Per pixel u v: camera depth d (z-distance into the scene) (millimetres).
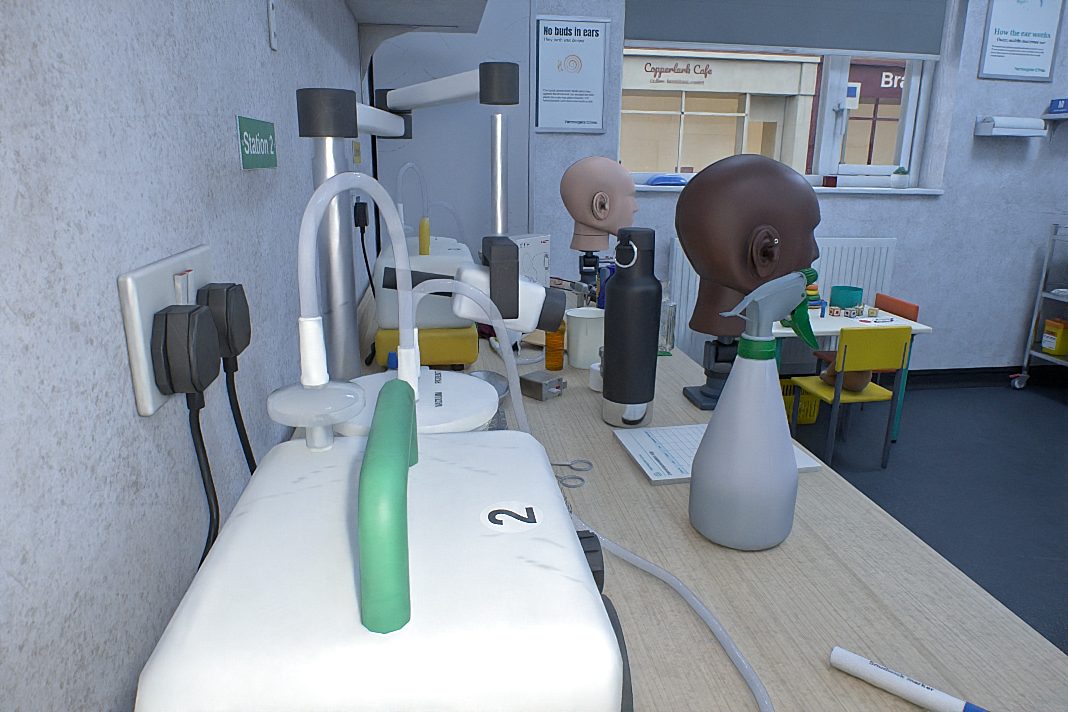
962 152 3193
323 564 264
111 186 379
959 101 3123
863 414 3132
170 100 467
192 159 509
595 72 2862
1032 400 3338
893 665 486
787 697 457
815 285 2953
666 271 3150
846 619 537
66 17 332
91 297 354
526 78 1964
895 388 2466
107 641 358
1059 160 3275
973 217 3293
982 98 3135
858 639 514
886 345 2405
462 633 227
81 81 347
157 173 443
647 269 873
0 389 276
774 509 613
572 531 305
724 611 547
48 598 305
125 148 397
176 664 213
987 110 3154
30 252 300
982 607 551
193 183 510
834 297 2962
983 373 3540
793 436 2733
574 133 2926
